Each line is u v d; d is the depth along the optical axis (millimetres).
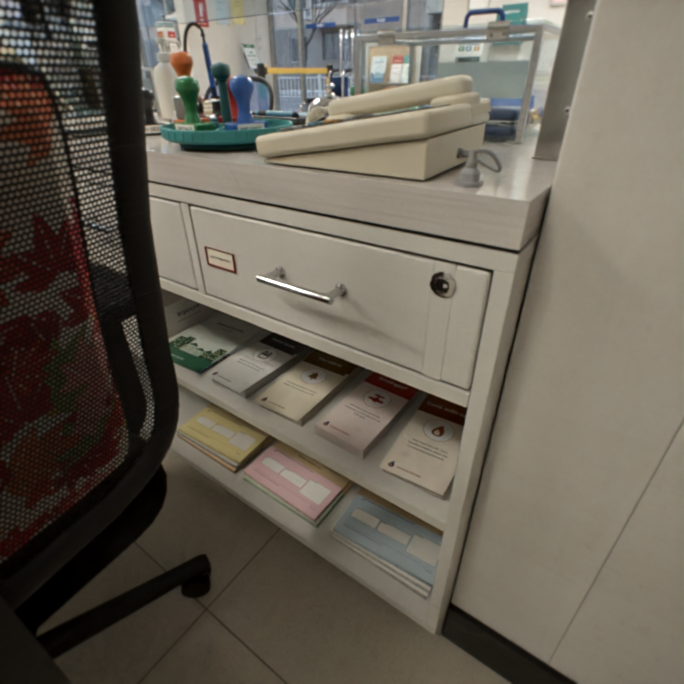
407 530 816
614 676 585
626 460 439
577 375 429
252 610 819
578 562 534
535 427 484
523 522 558
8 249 254
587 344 410
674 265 343
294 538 946
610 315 387
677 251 338
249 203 514
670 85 299
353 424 708
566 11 418
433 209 378
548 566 566
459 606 726
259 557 909
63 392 332
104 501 379
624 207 345
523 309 432
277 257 530
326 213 449
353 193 419
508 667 700
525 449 506
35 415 315
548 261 398
